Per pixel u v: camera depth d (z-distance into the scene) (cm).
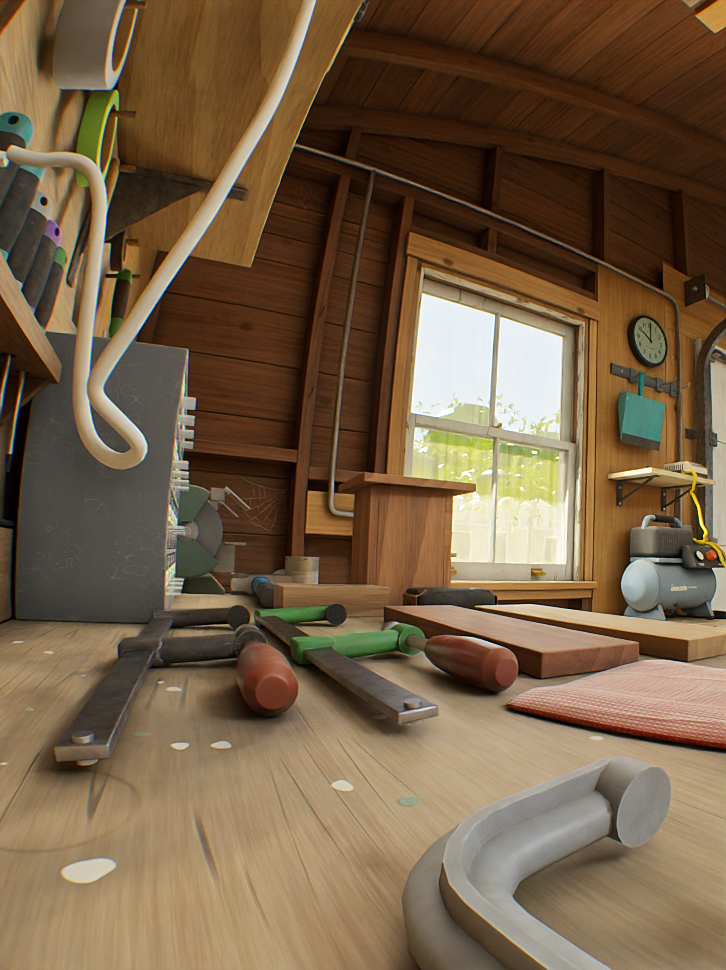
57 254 32.9
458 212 183.6
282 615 52.5
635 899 11.0
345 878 11.1
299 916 9.3
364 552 82.2
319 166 149.7
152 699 22.6
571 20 134.7
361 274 169.6
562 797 12.5
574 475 219.1
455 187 192.5
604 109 182.2
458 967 7.0
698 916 10.2
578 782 13.0
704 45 154.9
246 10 31.8
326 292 153.8
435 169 186.7
